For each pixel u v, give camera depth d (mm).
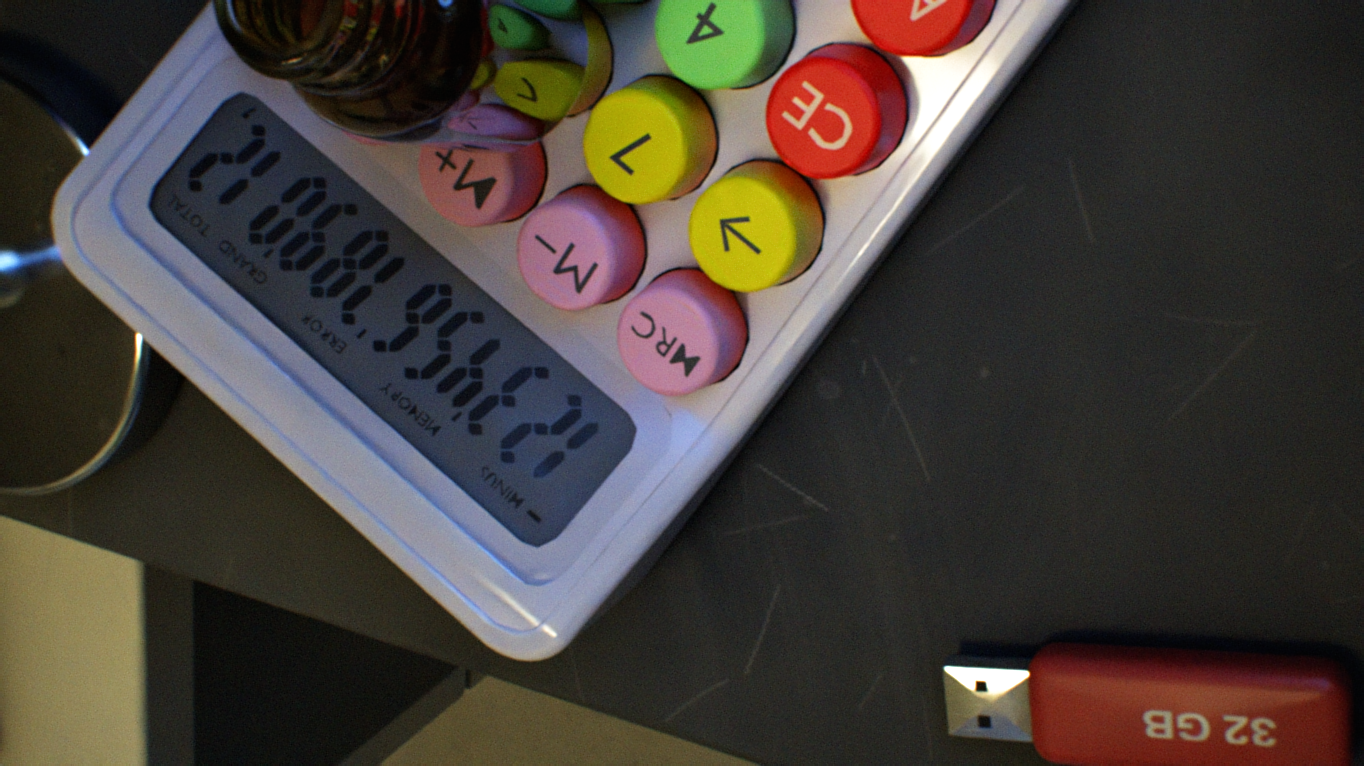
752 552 277
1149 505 247
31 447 322
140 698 524
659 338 248
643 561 266
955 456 257
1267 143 226
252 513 320
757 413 256
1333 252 226
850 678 276
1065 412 248
